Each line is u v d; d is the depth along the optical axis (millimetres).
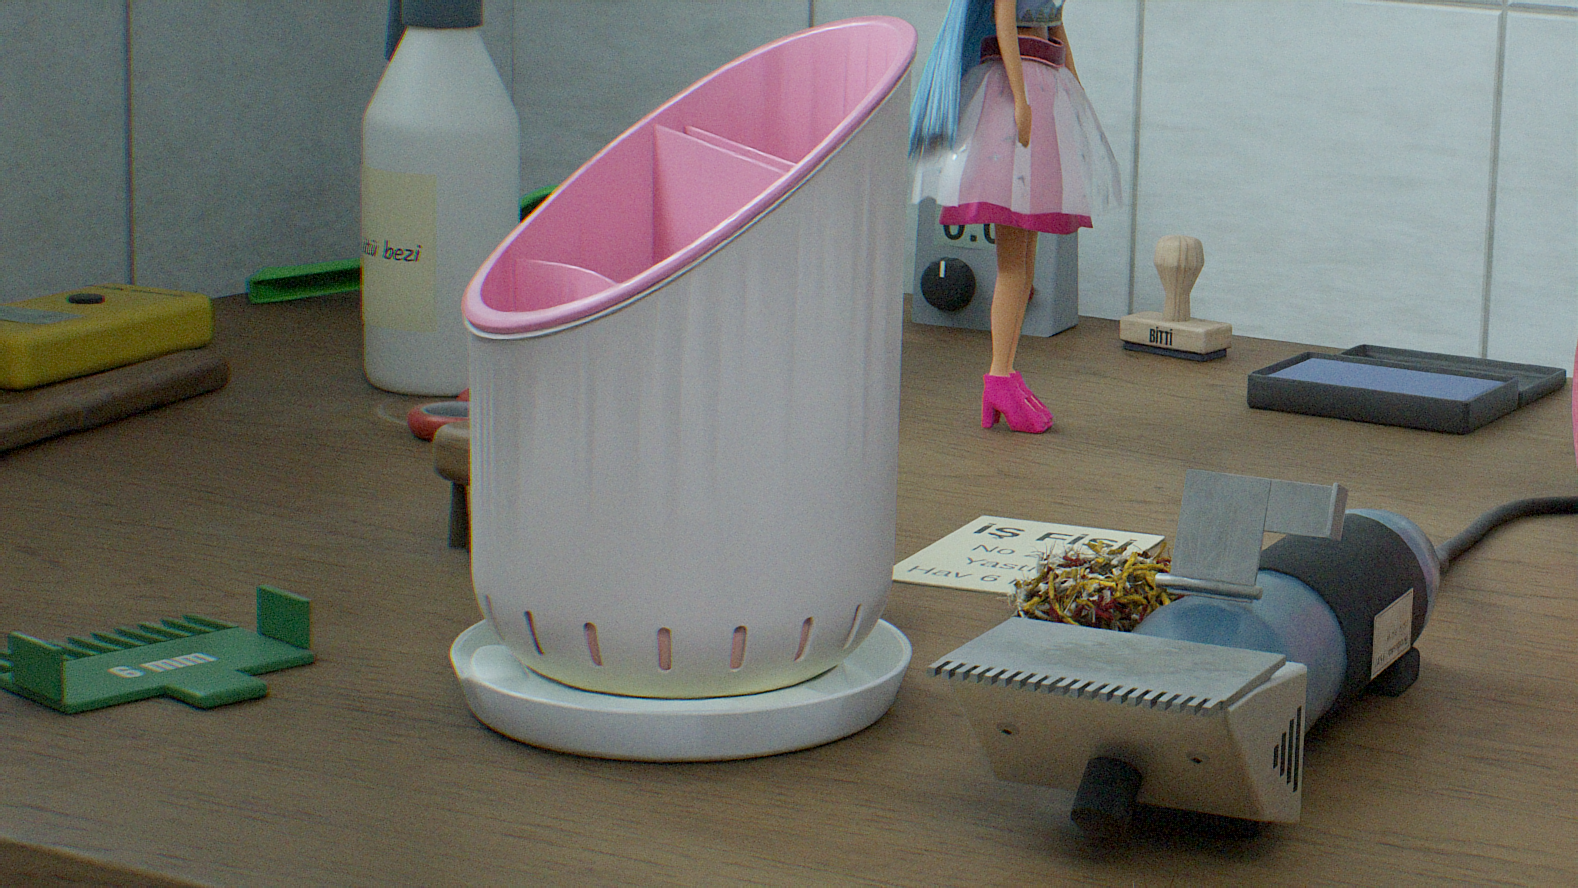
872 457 974
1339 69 1653
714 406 931
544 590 945
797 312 938
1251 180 1681
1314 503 927
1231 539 931
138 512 1206
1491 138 1627
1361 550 1022
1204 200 1693
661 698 963
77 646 1033
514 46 1845
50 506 1208
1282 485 930
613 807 910
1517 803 957
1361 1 1643
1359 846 912
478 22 1433
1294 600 961
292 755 939
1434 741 1013
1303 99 1663
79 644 1033
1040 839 903
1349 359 1564
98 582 1109
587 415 930
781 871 866
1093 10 1701
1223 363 1615
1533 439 1473
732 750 951
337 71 1712
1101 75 1705
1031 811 926
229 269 1654
